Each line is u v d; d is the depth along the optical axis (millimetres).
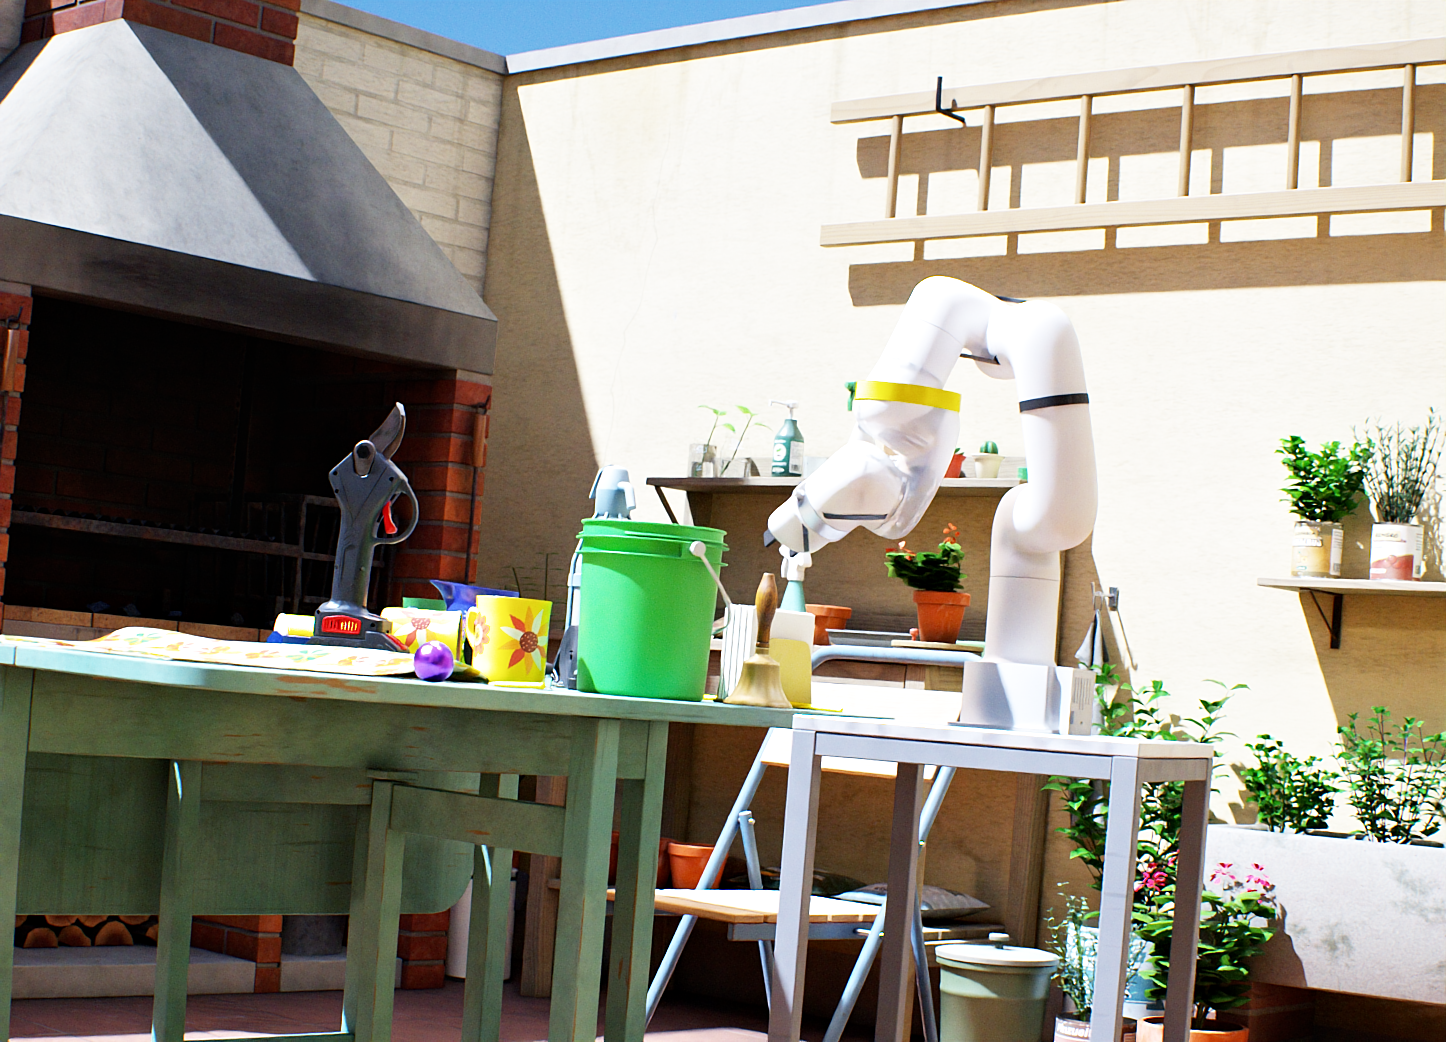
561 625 6363
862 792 5662
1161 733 5033
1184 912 2844
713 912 3306
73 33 5350
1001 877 5382
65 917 5093
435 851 3472
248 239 5197
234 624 5211
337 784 3250
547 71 6607
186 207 5098
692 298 6166
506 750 3036
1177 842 4888
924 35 5751
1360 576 4873
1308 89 5050
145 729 2622
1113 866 2516
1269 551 5018
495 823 2728
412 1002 5340
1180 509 5171
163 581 5796
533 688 2589
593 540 2807
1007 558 2756
